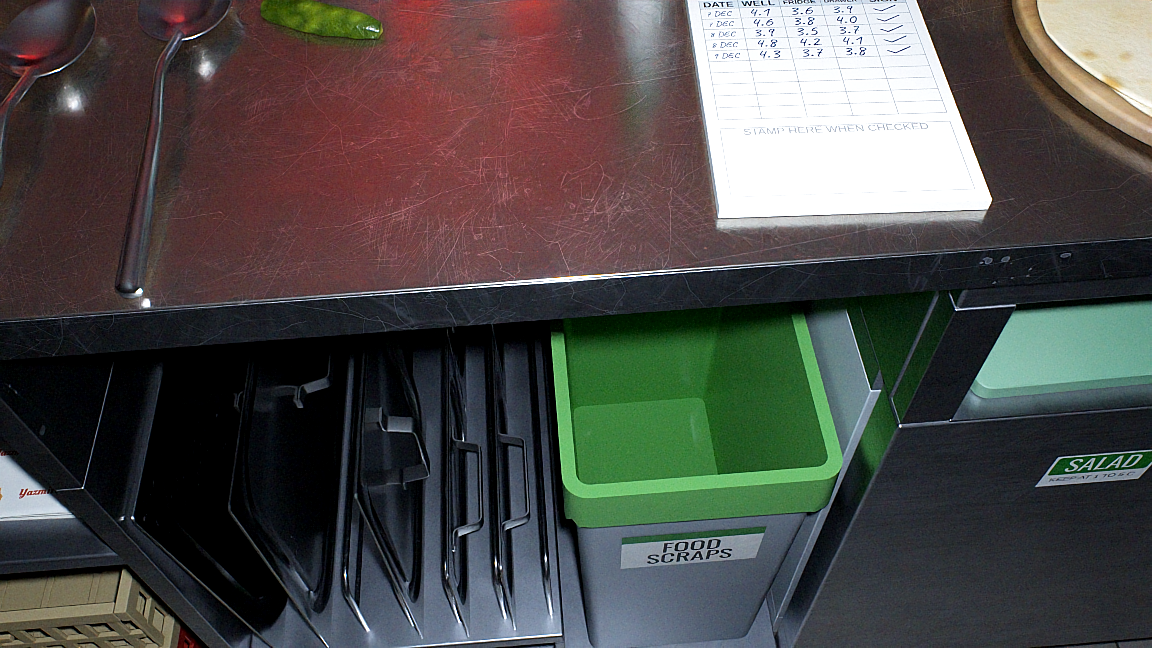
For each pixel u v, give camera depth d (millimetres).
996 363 705
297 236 537
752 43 613
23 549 782
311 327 531
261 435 858
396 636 1011
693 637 1135
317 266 524
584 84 606
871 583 942
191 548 846
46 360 642
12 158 578
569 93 601
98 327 517
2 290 519
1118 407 698
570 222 538
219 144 581
